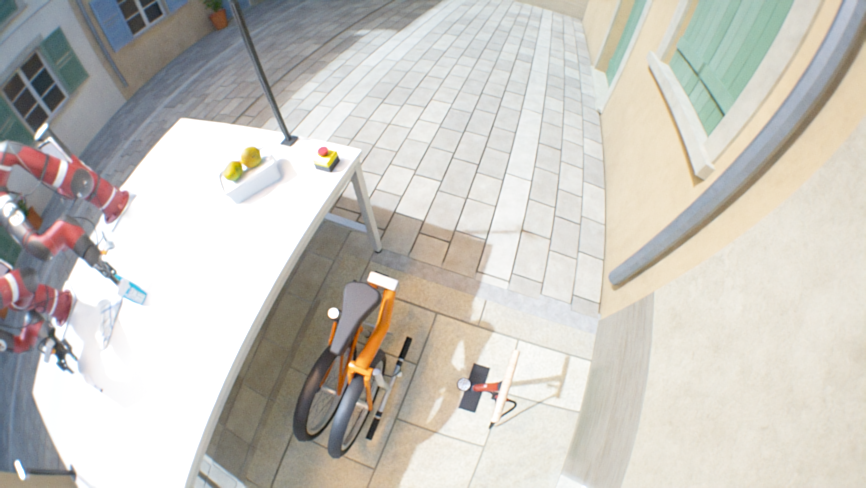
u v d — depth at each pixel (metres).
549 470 1.171
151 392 0.623
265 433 1.250
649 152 1.368
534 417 1.306
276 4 4.581
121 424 0.553
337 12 3.768
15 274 0.350
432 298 1.595
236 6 0.523
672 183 1.090
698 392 0.592
